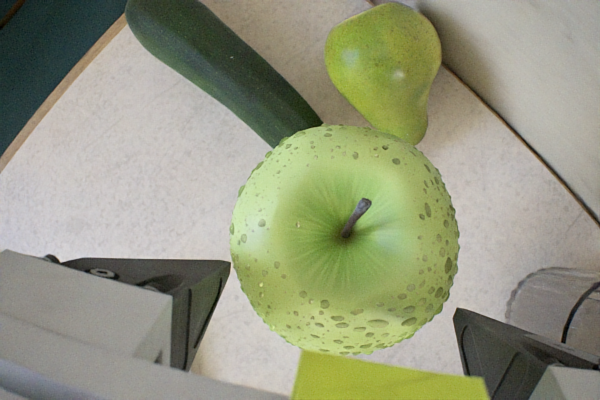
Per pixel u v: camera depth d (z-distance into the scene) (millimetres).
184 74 280
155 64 318
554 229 270
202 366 295
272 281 123
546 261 269
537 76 212
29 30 679
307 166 121
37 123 330
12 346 60
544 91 217
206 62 263
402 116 252
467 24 230
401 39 222
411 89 237
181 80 313
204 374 294
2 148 666
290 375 286
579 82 185
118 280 92
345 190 124
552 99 216
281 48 305
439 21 252
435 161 284
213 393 62
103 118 320
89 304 77
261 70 264
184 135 309
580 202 270
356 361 61
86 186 318
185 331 105
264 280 125
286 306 121
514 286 271
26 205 325
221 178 303
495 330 119
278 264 121
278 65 304
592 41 156
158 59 287
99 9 659
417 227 118
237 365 292
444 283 123
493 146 280
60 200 320
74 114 325
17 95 670
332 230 133
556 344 109
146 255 307
